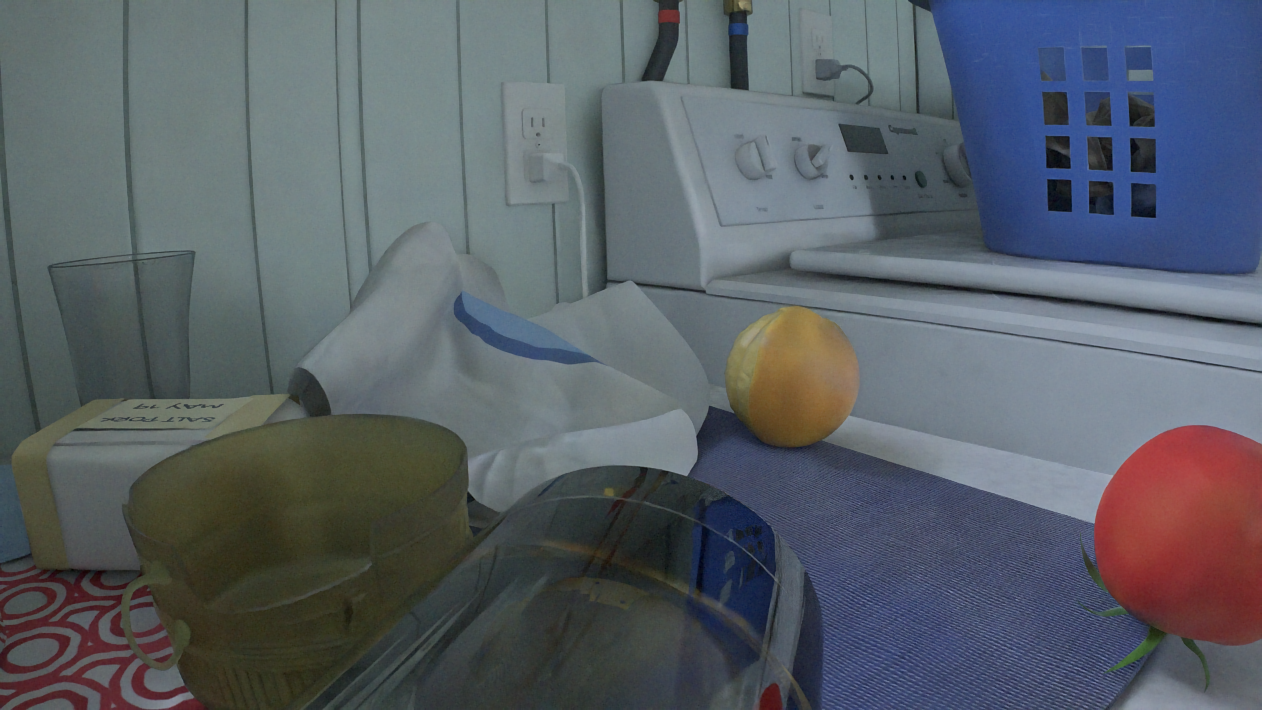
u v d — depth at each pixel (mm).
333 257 597
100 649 196
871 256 601
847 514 288
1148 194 509
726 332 640
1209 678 158
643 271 705
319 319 596
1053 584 221
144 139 481
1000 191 578
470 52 650
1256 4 391
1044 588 220
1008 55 524
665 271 683
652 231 687
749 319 619
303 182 571
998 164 569
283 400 296
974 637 199
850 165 812
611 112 701
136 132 476
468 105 658
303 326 588
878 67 1083
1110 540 171
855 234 792
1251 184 444
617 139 701
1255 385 339
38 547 228
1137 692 166
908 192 882
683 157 652
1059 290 484
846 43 1021
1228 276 463
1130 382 398
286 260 571
